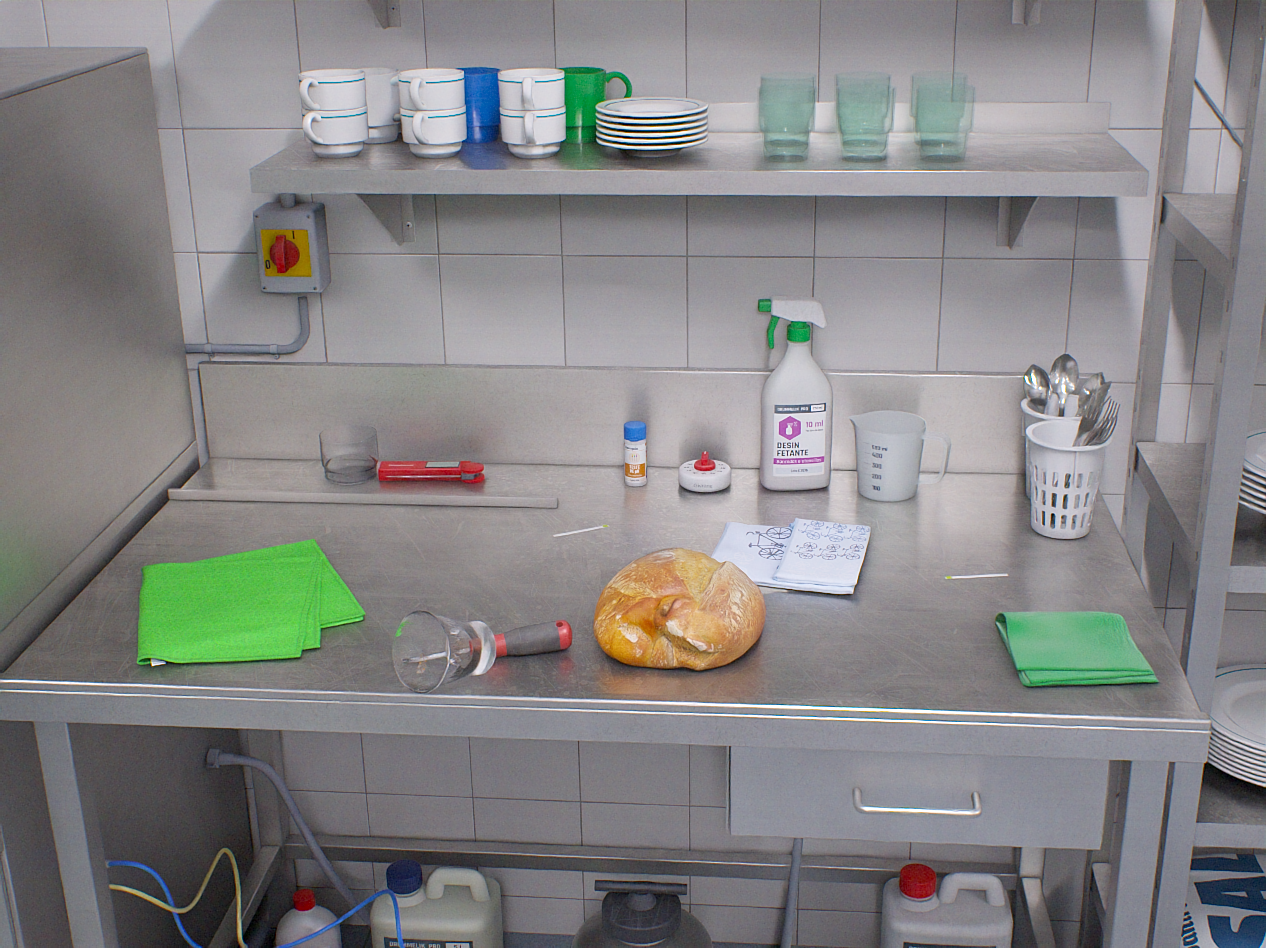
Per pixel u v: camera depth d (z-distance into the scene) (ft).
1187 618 6.427
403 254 7.607
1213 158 7.096
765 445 7.417
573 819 8.684
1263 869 7.806
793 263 7.447
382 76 6.980
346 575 6.690
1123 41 6.950
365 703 5.697
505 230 7.516
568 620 6.270
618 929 6.731
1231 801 6.836
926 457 7.656
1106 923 5.978
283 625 6.175
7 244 5.984
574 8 7.115
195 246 7.688
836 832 5.825
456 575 6.673
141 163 7.196
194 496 7.481
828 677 5.811
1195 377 7.467
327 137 6.702
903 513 7.216
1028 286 7.384
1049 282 7.368
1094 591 6.441
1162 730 5.442
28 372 6.169
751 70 7.142
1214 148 7.080
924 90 7.104
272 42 7.295
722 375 7.601
